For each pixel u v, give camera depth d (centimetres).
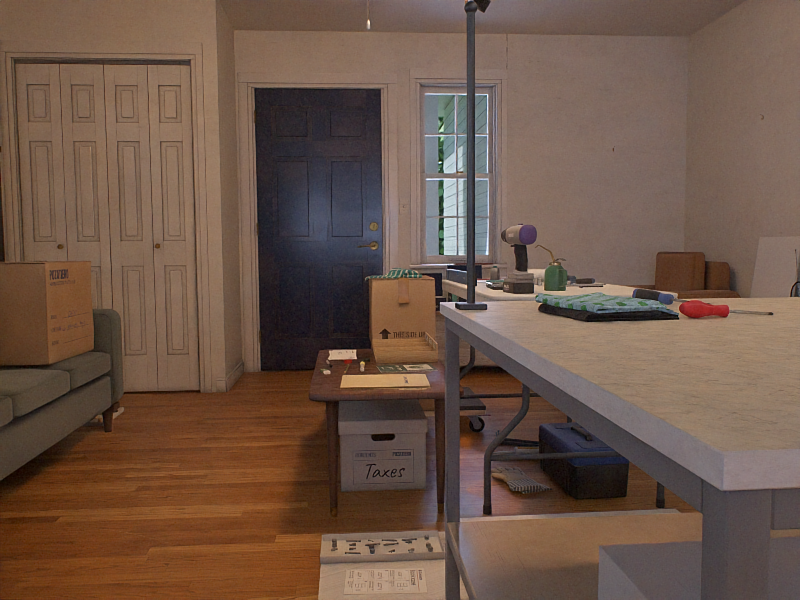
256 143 503.8
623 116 521.9
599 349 89.6
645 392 62.9
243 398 423.6
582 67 517.0
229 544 213.4
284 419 370.3
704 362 78.9
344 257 514.4
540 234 523.8
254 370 514.4
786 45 406.6
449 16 471.5
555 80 516.2
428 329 333.2
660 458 55.5
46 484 269.9
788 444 46.1
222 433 343.0
